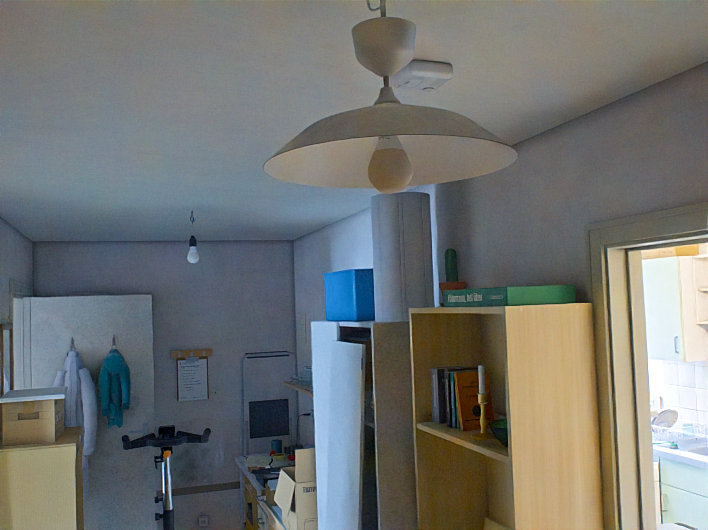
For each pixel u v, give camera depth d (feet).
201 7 3.854
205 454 16.560
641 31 4.433
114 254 16.188
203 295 16.810
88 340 15.258
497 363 7.898
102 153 7.291
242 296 17.125
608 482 6.119
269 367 17.225
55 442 10.027
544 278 7.096
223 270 17.014
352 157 3.380
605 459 6.156
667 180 5.450
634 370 6.129
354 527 8.132
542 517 5.972
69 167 7.916
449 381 7.550
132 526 15.313
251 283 17.223
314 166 3.312
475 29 4.321
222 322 16.917
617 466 6.061
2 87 5.046
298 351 17.281
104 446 15.222
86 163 7.744
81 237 15.207
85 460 14.520
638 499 6.087
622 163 5.947
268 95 5.524
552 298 6.359
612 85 5.573
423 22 4.185
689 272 14.216
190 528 16.321
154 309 16.404
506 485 7.741
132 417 15.482
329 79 5.188
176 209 11.555
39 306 14.940
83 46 4.341
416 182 3.519
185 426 16.452
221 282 16.977
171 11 3.888
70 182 8.820
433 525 7.884
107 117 5.954
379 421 8.089
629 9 4.081
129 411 15.468
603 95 5.847
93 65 4.685
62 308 15.108
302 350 16.888
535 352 6.062
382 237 8.631
